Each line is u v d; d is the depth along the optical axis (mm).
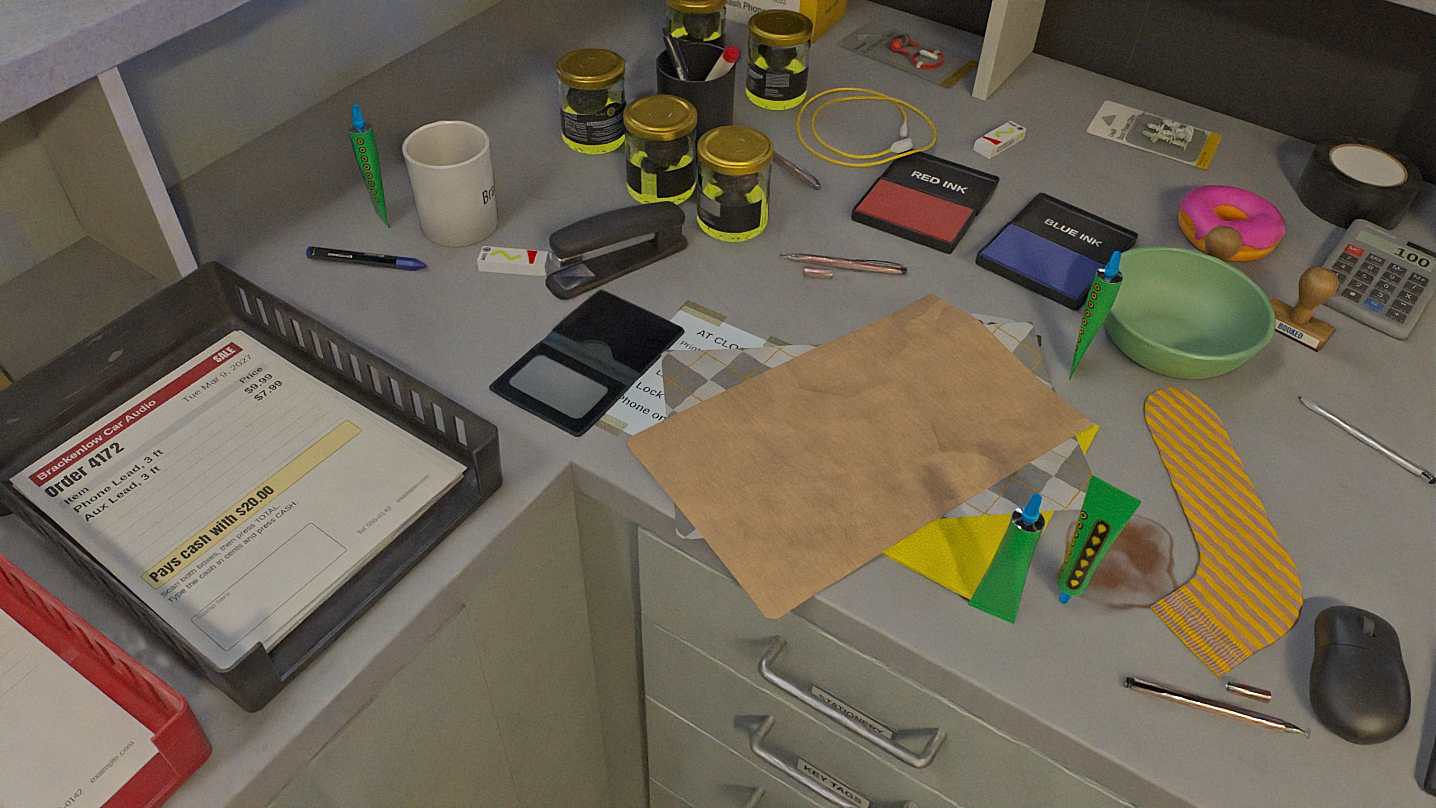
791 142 1184
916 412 892
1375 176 1086
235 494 808
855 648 790
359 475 824
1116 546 807
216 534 782
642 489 836
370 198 1062
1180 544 810
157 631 717
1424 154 1160
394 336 951
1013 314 991
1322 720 698
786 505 821
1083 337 900
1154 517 828
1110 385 929
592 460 856
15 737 673
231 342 924
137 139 868
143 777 659
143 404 871
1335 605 774
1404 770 684
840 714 790
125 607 735
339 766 750
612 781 1352
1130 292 991
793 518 813
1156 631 756
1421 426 903
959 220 1068
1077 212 1099
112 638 732
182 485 813
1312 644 750
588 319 967
